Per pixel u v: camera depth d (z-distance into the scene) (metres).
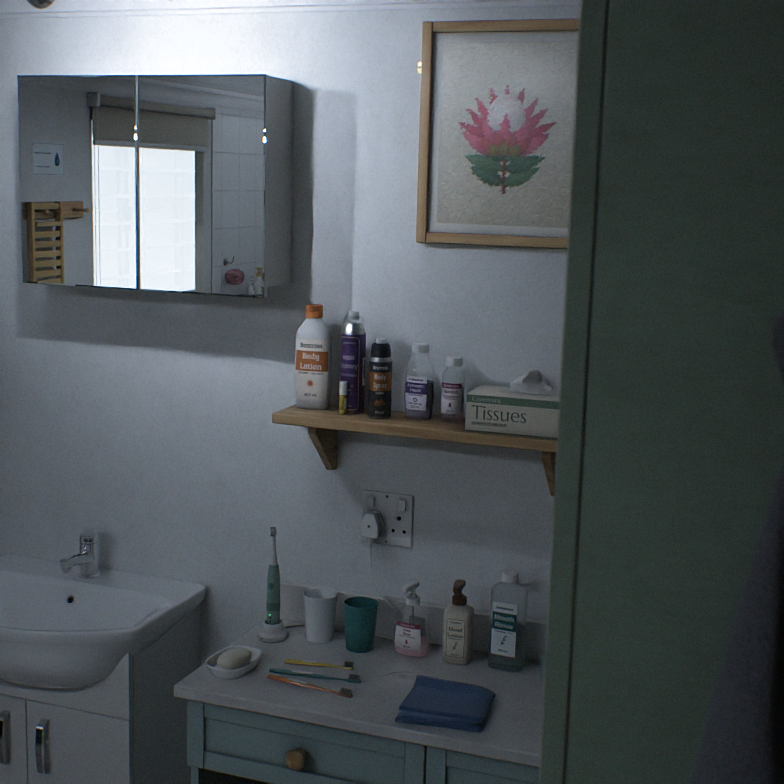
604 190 0.784
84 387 2.871
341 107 2.538
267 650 2.567
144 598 2.752
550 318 2.451
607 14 0.769
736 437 0.779
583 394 0.811
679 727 0.822
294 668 2.477
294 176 2.599
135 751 2.625
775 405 0.767
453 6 2.417
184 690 2.373
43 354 2.897
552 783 0.862
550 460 2.375
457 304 2.516
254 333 2.691
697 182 0.763
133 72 2.696
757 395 0.770
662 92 0.762
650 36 0.759
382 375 2.488
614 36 0.767
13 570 2.896
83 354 2.858
